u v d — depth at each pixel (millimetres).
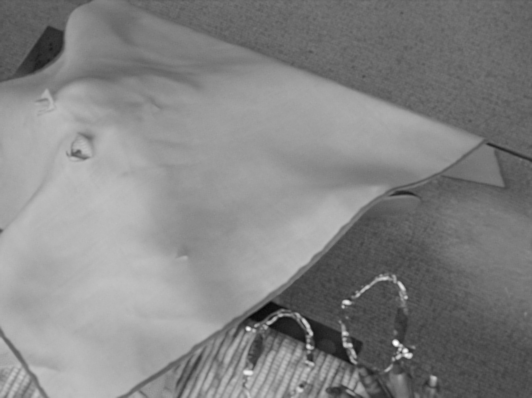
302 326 614
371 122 688
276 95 685
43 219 563
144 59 661
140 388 532
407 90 1596
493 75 1607
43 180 574
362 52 1635
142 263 563
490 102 1581
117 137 572
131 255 568
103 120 571
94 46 658
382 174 648
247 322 617
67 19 729
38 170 641
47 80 687
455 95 1589
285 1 1691
